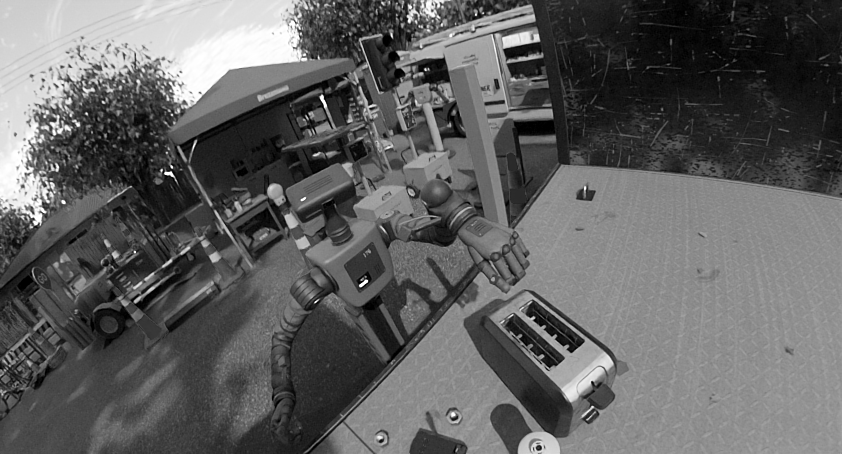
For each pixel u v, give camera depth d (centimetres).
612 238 83.4
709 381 37.6
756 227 58.1
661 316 55.0
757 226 58.1
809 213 48.3
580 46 99.1
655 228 78.8
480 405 56.1
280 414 55.5
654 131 96.7
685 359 44.1
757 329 38.5
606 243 82.7
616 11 80.4
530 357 44.7
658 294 60.1
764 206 61.8
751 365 34.2
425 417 57.6
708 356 41.5
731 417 29.8
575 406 36.6
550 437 35.2
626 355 51.9
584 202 105.0
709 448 28.4
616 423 41.4
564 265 82.2
